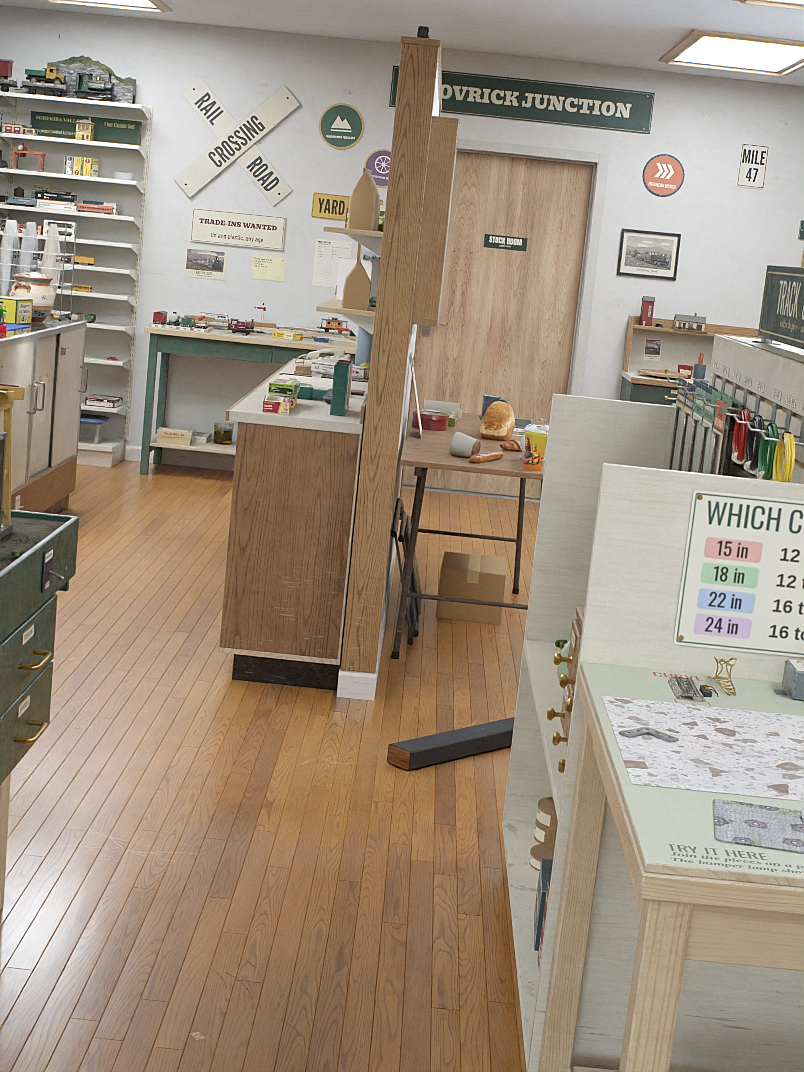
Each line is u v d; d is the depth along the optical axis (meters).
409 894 3.838
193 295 9.874
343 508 5.369
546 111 9.629
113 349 9.940
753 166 9.659
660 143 9.655
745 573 2.679
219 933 3.520
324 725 5.084
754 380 3.316
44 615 3.225
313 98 9.655
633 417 3.883
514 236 9.876
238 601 5.432
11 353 6.734
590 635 2.705
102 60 9.643
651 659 2.710
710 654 2.706
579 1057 2.837
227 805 4.300
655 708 2.466
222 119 9.677
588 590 2.693
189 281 9.860
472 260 9.906
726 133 9.635
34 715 3.225
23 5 9.510
